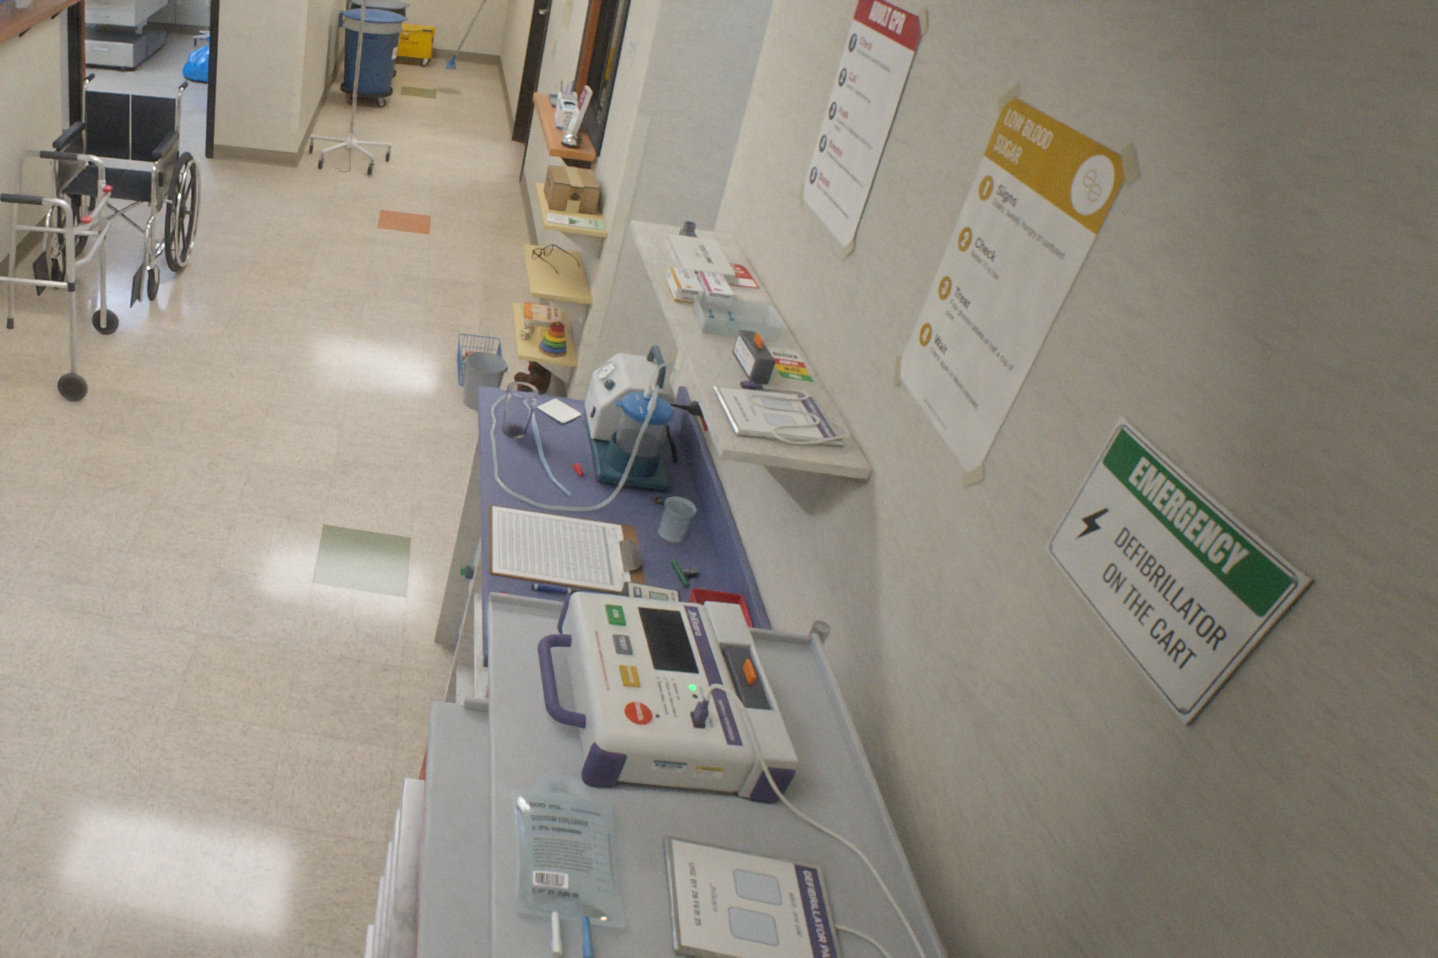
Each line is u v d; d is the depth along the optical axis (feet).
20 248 17.136
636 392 7.383
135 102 16.112
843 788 3.785
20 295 16.101
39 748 8.605
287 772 8.518
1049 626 3.340
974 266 4.119
